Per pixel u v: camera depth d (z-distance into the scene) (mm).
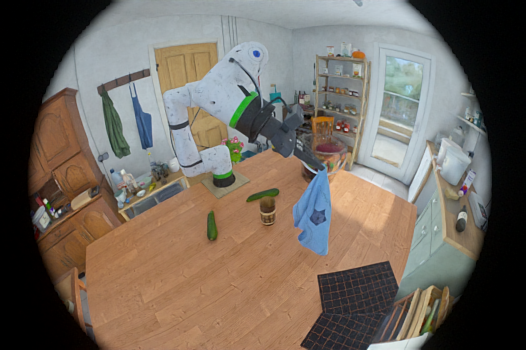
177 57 1429
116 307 385
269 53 2260
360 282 489
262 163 1282
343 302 441
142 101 1402
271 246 692
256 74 356
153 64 1270
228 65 307
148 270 576
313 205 479
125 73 1105
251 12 1449
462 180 750
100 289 427
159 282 535
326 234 491
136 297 454
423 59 1041
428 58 966
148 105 1475
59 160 688
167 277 560
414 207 746
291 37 2368
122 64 1027
